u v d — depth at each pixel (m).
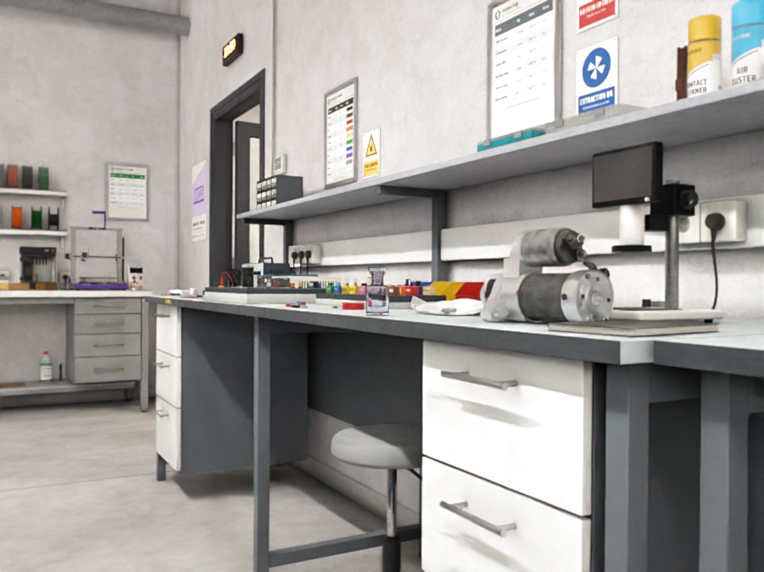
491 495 1.177
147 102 5.976
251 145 6.415
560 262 1.210
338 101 3.349
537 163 1.969
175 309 3.122
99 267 5.802
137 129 5.939
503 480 1.150
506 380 1.145
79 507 3.070
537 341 1.021
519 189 2.223
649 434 1.061
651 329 0.964
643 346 0.910
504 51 2.281
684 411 1.099
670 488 1.084
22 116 5.524
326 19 3.484
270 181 3.506
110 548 2.601
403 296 1.936
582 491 1.000
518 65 2.221
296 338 3.364
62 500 3.166
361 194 2.685
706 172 1.647
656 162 1.246
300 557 2.281
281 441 3.331
